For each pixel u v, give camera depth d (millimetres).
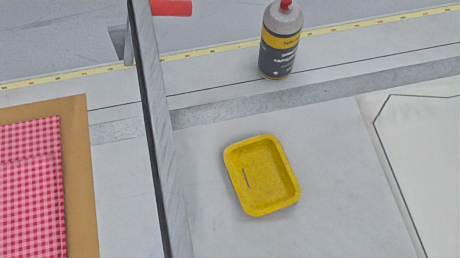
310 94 802
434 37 860
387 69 827
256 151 747
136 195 717
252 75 820
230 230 692
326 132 768
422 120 779
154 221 698
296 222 698
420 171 736
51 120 770
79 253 675
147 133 518
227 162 719
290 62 767
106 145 756
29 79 814
